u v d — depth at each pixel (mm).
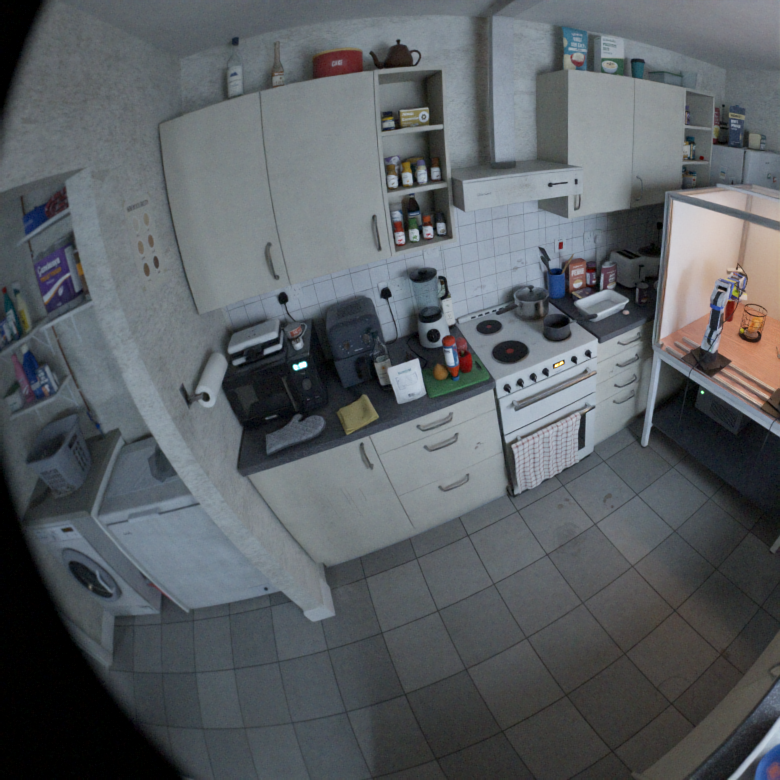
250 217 956
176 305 744
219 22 627
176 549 674
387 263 1653
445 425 1492
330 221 1170
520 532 1755
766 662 785
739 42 1750
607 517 1852
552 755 718
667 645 1169
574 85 1607
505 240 2027
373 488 1347
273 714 506
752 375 1718
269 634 868
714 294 1664
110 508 429
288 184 1020
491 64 1435
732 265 2326
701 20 1468
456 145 1680
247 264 993
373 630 1114
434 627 1207
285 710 560
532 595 1424
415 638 1135
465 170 1622
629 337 2063
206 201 817
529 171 1497
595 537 1736
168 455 566
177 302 754
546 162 1818
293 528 1120
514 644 1187
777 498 1618
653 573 1524
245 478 948
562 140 1733
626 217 2535
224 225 892
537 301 1970
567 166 1648
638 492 2002
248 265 996
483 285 2035
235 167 862
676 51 2269
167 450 563
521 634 1235
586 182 1848
